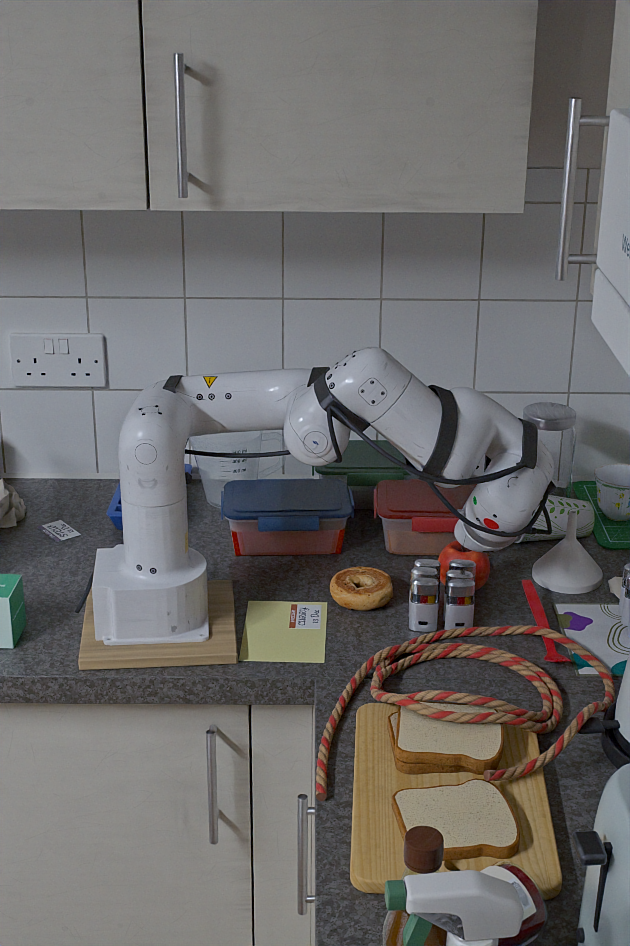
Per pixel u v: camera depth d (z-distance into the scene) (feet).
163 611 5.222
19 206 5.310
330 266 6.472
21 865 5.666
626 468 6.536
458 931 2.955
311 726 5.385
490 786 4.353
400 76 5.112
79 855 5.645
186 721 5.373
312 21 5.030
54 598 5.705
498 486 5.042
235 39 5.056
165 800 5.530
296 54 5.078
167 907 5.760
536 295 6.533
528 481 5.069
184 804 5.539
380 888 3.995
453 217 6.376
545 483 5.158
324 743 4.670
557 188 6.322
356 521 6.446
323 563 6.031
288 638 5.405
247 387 5.373
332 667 5.206
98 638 5.278
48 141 5.207
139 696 5.169
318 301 6.542
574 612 5.622
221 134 5.199
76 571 5.938
